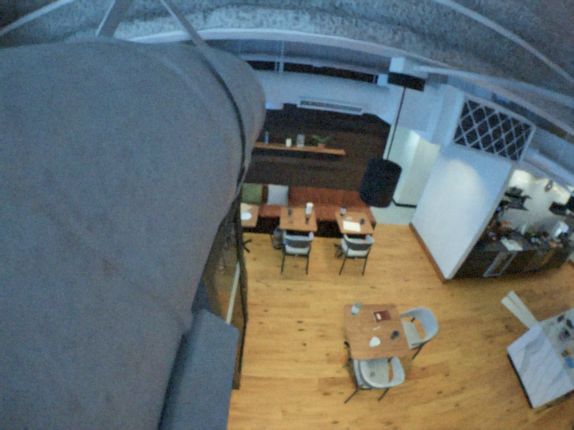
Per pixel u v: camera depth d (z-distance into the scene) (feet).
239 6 1.600
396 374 6.489
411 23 1.775
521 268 12.666
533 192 11.270
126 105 0.231
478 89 8.070
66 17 1.483
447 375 7.878
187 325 0.283
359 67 10.120
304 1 1.727
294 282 12.349
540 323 6.767
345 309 8.421
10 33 1.358
